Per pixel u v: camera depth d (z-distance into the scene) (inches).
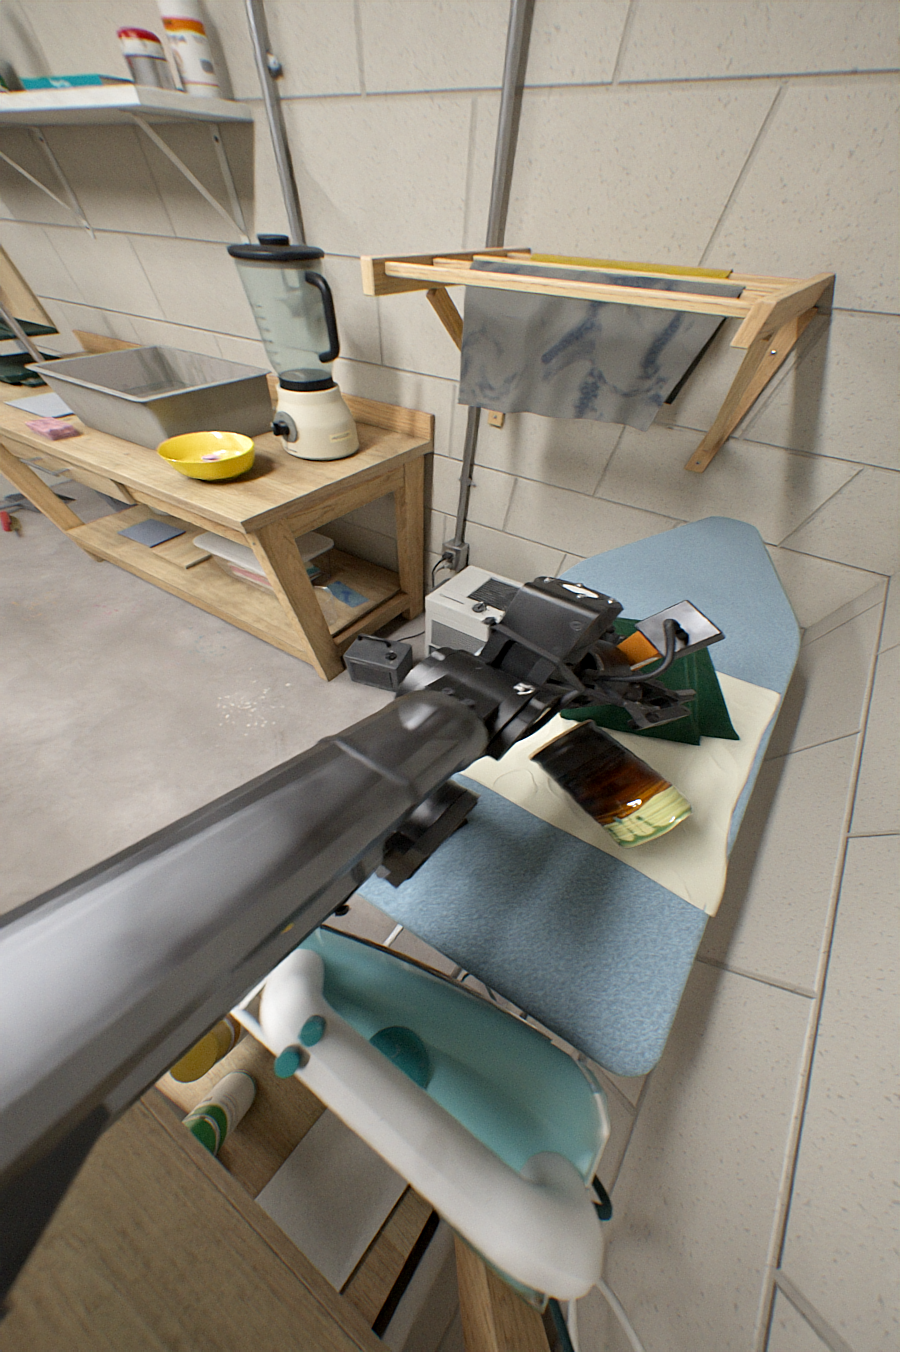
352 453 38.55
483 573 48.73
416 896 13.75
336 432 35.09
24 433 39.26
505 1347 11.99
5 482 88.35
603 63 19.74
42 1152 3.04
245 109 27.73
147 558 64.58
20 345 65.56
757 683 20.41
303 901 4.33
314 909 6.98
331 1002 10.31
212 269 39.13
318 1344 9.42
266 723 54.34
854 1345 8.68
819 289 19.86
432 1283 20.41
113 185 37.47
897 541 28.79
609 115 20.83
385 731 6.66
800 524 31.00
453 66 22.12
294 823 4.83
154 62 24.71
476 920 13.34
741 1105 13.89
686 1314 11.35
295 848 4.56
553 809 15.83
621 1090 18.70
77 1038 2.93
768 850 21.40
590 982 12.37
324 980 10.72
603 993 12.21
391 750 6.31
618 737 18.06
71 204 41.39
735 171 20.26
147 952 3.45
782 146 19.09
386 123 25.18
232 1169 23.83
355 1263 21.73
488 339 22.79
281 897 4.16
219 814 4.70
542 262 21.98
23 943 3.31
